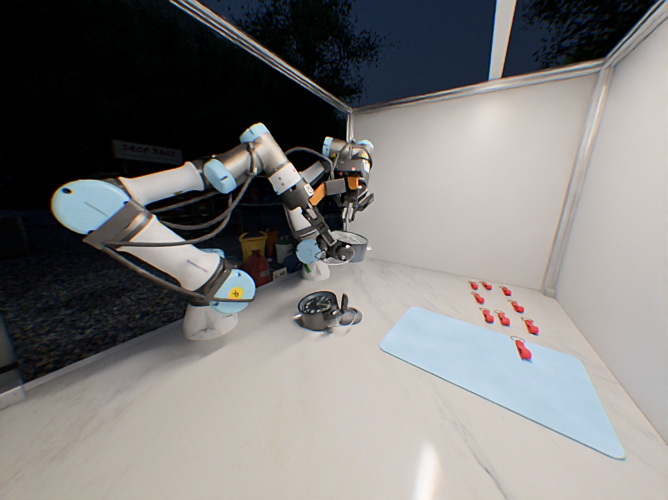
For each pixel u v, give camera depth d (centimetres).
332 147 70.4
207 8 52.4
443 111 94.5
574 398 40.6
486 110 87.0
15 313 185.2
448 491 27.6
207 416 35.9
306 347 52.5
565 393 41.5
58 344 150.7
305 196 50.1
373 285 89.1
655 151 45.6
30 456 30.0
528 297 82.0
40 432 32.9
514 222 88.9
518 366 47.9
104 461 29.7
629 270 47.2
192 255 40.5
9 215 315.7
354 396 40.2
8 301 205.0
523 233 88.0
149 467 29.2
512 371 46.5
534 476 29.3
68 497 26.2
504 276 94.0
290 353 50.4
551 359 50.2
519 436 34.2
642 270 43.7
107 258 333.1
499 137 86.5
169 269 38.7
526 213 86.4
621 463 31.0
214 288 41.4
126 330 167.2
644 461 31.3
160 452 30.9
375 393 40.9
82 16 1698.6
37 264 300.2
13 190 422.0
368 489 27.6
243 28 1056.9
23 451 30.5
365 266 112.1
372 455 31.2
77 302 206.6
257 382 42.5
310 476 28.7
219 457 30.5
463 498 27.0
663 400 35.2
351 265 113.1
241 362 47.4
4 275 260.6
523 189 85.6
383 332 59.0
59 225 598.7
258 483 27.9
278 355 49.7
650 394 37.6
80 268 290.6
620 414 38.1
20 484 27.2
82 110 1081.2
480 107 87.8
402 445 32.5
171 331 57.0
